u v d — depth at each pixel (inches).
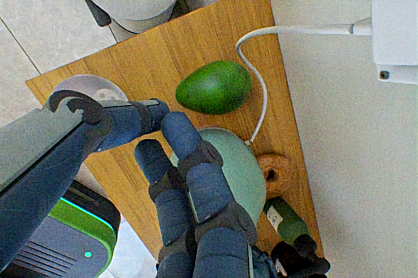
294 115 14.44
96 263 33.14
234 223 3.02
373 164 9.70
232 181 8.72
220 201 3.29
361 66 8.14
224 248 2.65
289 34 11.38
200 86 10.18
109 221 35.32
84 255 32.16
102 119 2.94
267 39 12.27
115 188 13.55
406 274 10.89
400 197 9.09
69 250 31.31
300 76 12.07
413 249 9.71
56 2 28.96
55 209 29.53
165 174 4.21
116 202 13.91
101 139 2.85
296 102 13.67
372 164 9.76
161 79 11.83
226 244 2.71
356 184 11.46
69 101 2.65
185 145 3.91
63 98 2.66
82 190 36.04
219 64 10.23
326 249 19.61
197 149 3.84
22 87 31.56
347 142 10.71
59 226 29.62
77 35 30.72
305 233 13.39
